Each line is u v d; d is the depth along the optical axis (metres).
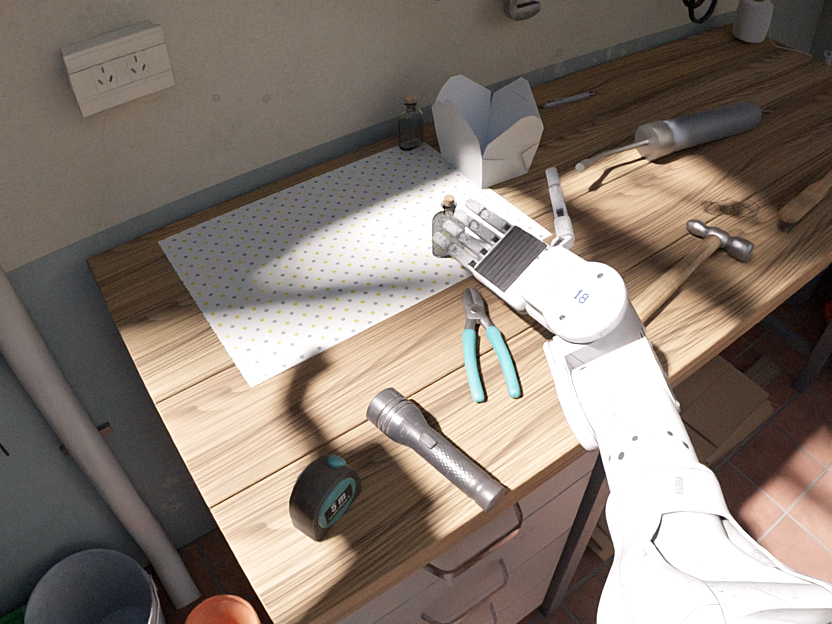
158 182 0.942
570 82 1.274
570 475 0.873
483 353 0.782
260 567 0.597
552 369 0.618
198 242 0.934
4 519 1.128
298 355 0.780
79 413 1.018
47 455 1.109
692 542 0.427
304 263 0.896
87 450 1.060
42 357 0.912
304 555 0.605
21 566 1.225
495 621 1.028
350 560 0.602
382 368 0.766
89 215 0.904
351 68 1.023
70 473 1.168
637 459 0.499
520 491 0.670
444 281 0.866
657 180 1.029
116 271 0.896
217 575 1.471
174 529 1.461
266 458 0.682
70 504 1.213
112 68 0.759
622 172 1.045
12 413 1.012
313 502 0.580
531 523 0.901
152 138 0.895
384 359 0.775
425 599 0.832
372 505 0.642
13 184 0.807
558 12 1.210
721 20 1.546
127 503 1.199
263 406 0.729
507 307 0.832
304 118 1.029
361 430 0.705
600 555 1.449
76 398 1.013
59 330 0.982
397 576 0.612
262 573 0.592
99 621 1.365
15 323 0.848
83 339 1.020
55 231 0.885
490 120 1.083
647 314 0.794
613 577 0.441
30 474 1.108
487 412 0.719
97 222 0.918
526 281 0.661
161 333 0.810
